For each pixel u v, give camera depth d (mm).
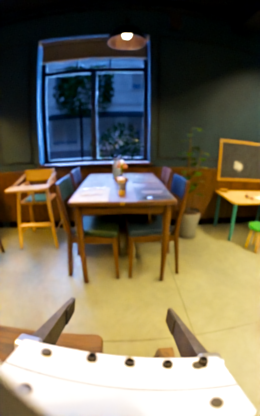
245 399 60
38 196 2260
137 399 65
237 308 1344
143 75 2280
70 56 2068
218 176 2613
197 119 2365
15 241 2341
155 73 2148
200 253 2132
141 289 1622
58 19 1805
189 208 2590
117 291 1598
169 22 1790
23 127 2274
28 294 1496
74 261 1998
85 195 1541
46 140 2495
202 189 2685
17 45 1873
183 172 2227
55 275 1766
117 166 1801
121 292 1587
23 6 1602
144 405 61
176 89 2226
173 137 2435
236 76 2165
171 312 200
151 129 2390
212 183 2663
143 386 73
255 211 2850
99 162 2552
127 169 2541
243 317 1251
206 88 2226
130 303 1469
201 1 1675
